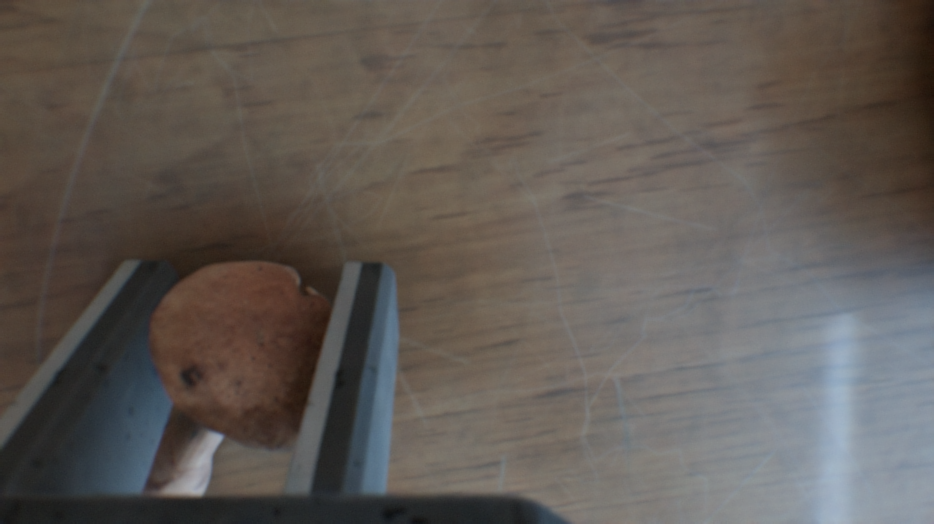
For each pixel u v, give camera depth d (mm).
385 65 132
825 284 149
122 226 138
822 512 165
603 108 136
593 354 151
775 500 164
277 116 133
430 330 147
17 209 136
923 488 165
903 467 163
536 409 154
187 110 132
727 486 162
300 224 139
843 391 156
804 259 147
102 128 132
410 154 137
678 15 132
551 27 131
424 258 143
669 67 135
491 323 147
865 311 151
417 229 141
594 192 141
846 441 160
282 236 140
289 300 128
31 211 136
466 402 152
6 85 129
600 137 138
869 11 133
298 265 142
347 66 131
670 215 143
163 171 135
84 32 127
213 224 139
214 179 136
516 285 145
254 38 129
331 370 104
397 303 145
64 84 130
